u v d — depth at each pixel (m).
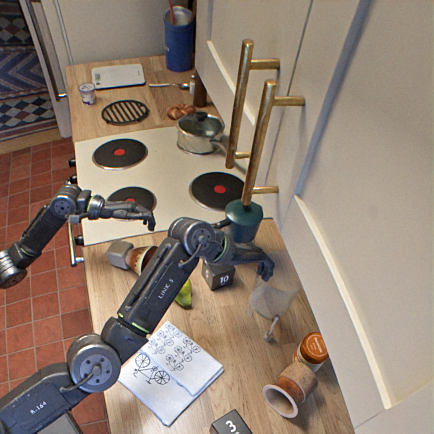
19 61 2.603
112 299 0.988
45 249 2.073
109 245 1.032
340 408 0.946
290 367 0.891
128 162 1.115
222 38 0.436
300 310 1.008
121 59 1.347
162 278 0.661
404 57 0.193
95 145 1.148
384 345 0.319
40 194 2.190
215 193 1.092
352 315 0.350
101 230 1.043
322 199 0.345
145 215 0.814
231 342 0.973
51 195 2.189
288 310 1.006
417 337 0.271
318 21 0.246
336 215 0.331
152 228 0.856
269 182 0.434
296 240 0.415
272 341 0.980
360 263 0.319
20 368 1.886
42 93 2.505
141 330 0.694
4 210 2.151
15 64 2.591
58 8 1.183
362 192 0.279
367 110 0.232
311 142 0.312
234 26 0.395
